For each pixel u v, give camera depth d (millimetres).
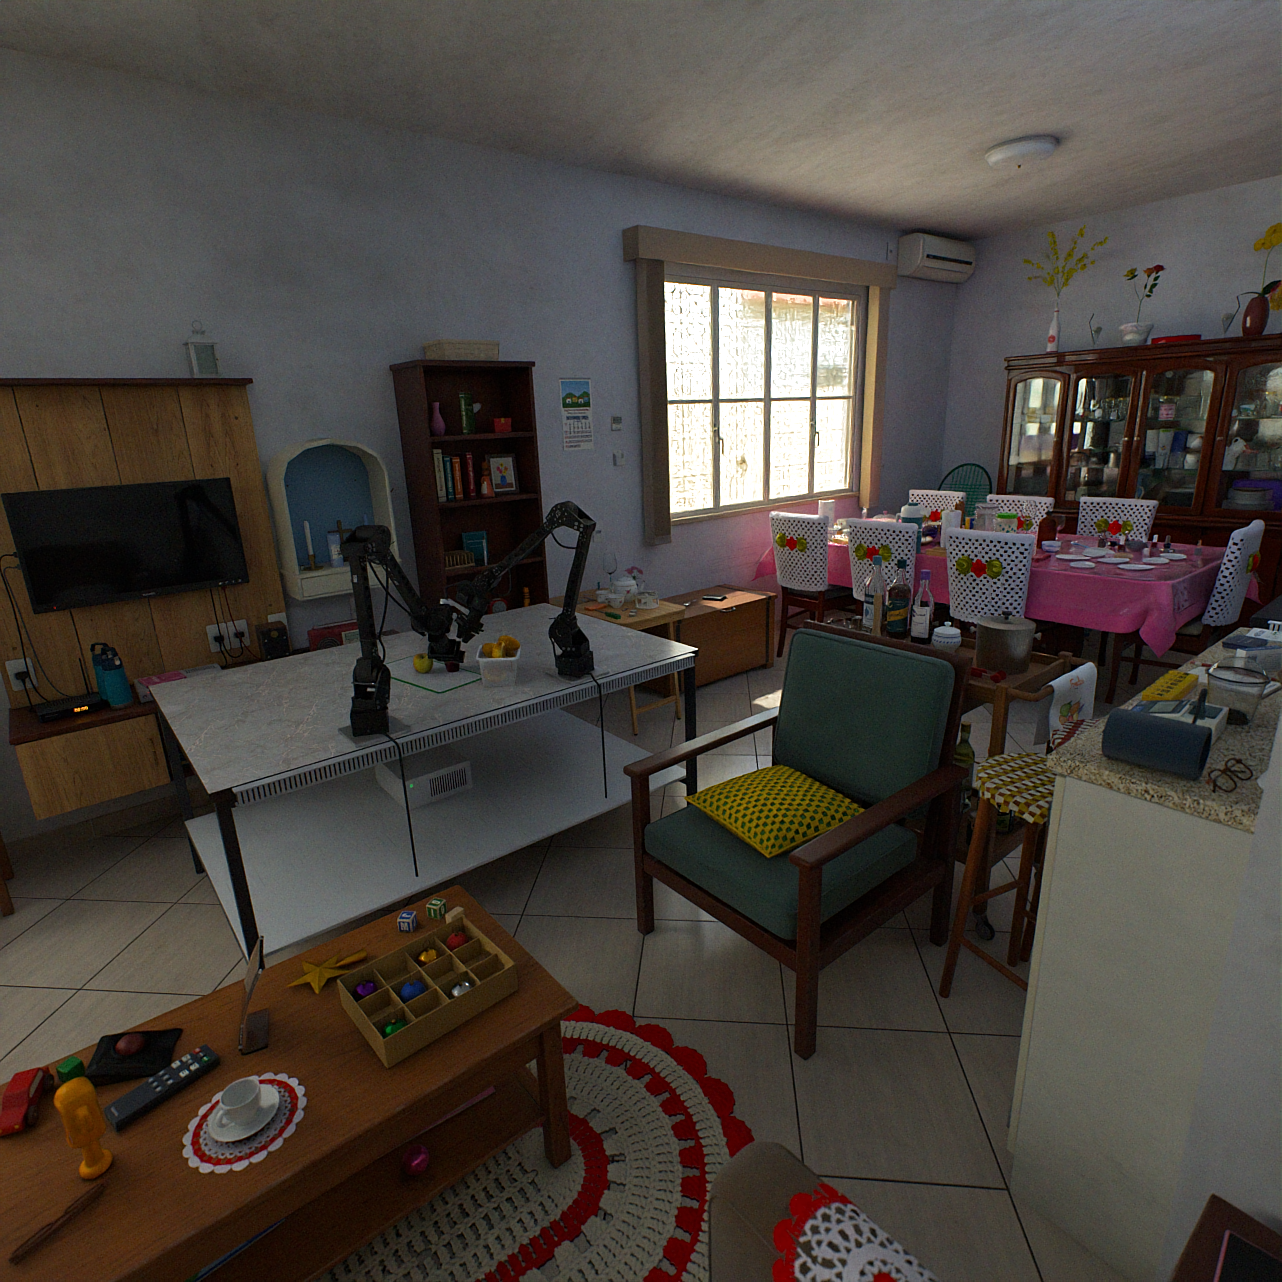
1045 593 3733
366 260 3340
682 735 3883
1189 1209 1133
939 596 4180
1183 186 4752
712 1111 1771
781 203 4751
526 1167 1657
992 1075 1846
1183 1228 1146
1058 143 3858
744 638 4635
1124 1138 1357
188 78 2771
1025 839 2044
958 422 6454
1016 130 3648
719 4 2417
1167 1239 1169
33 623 2828
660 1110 1779
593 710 4266
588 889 2641
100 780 2752
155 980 2287
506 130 3383
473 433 3627
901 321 5865
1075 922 1344
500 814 2716
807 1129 1727
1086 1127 1410
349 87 2896
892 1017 2033
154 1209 1165
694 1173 1637
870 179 4330
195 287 2966
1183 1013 1234
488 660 2432
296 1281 1325
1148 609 3385
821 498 5632
